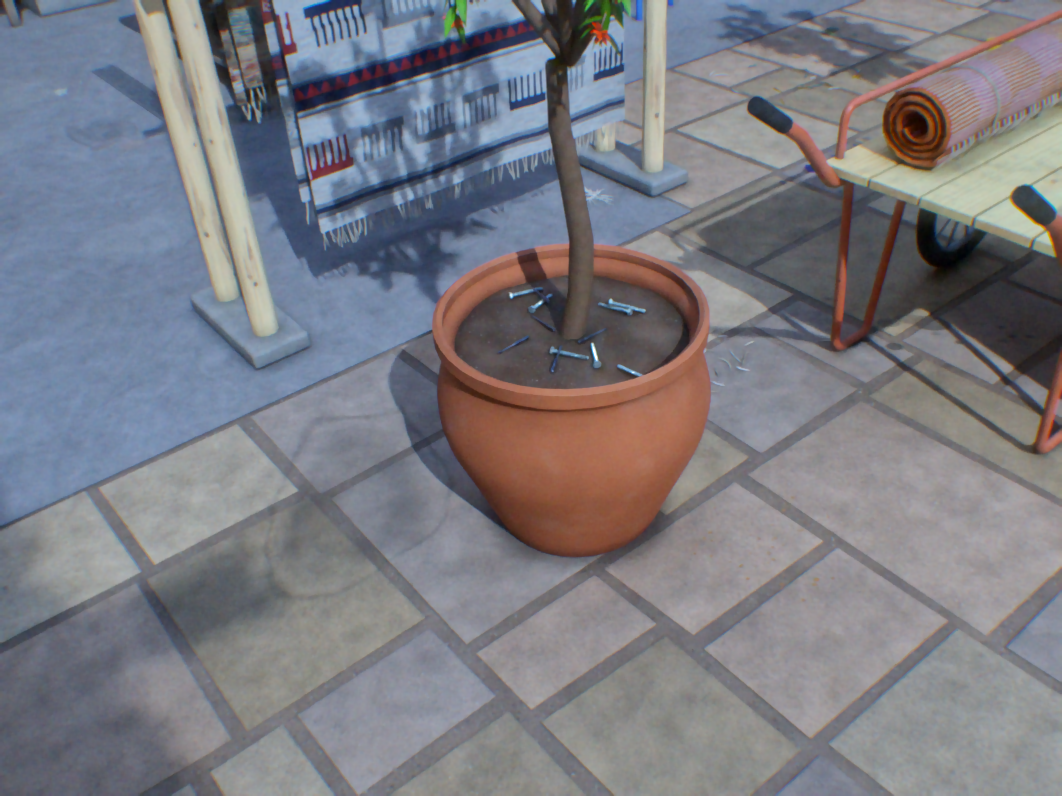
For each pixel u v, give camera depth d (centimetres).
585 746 160.8
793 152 336.7
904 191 196.4
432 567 193.8
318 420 232.9
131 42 473.3
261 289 246.1
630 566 191.4
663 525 200.2
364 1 223.2
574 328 178.2
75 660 180.3
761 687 168.0
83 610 190.2
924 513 198.6
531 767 158.3
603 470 167.7
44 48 472.9
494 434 169.3
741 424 223.6
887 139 206.1
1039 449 207.4
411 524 203.7
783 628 177.6
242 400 240.5
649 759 158.4
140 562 199.6
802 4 465.8
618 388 159.5
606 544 189.8
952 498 201.5
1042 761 154.6
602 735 162.3
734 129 354.6
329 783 158.4
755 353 245.1
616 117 288.0
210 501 212.5
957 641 173.4
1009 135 214.4
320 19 218.6
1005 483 204.1
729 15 458.4
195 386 246.2
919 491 203.6
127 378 250.5
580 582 189.3
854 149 212.9
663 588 186.6
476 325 185.1
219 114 219.9
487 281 193.4
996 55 207.2
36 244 311.6
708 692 167.9
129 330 268.5
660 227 300.2
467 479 213.7
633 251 193.9
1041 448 206.9
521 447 167.3
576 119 278.2
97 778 160.9
